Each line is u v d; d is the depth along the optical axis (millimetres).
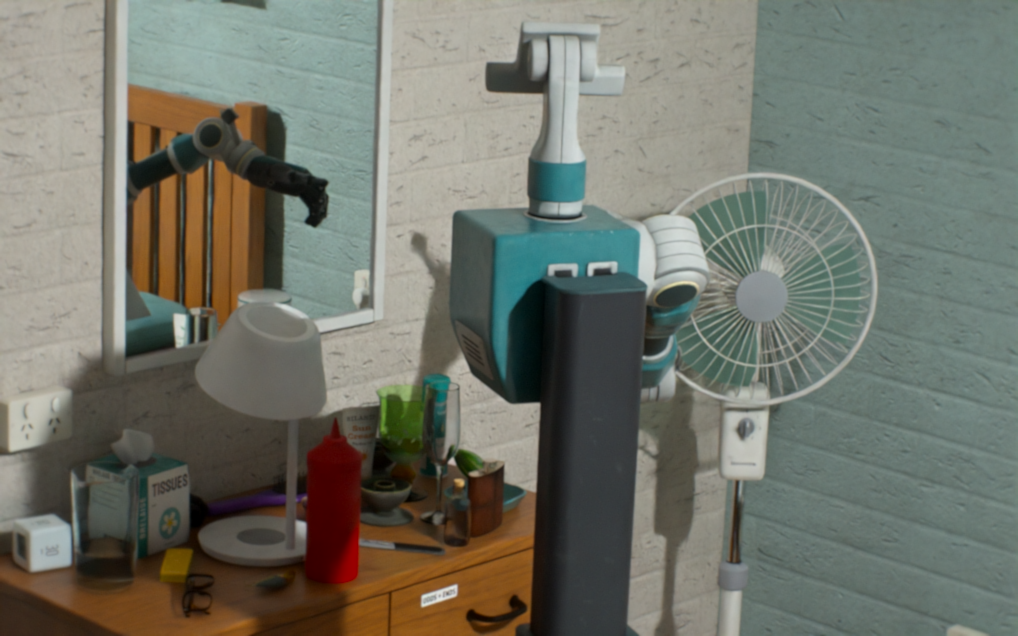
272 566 3894
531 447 4741
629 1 4684
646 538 5041
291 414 3840
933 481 4844
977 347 4728
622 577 3348
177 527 3954
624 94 4730
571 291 3225
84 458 3990
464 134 4450
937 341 4788
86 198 3891
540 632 3352
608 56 4676
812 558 5070
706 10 4847
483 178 4504
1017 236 4631
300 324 3875
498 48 4465
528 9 4502
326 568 3827
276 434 4274
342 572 3832
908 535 4902
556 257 3301
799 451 5053
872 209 4844
